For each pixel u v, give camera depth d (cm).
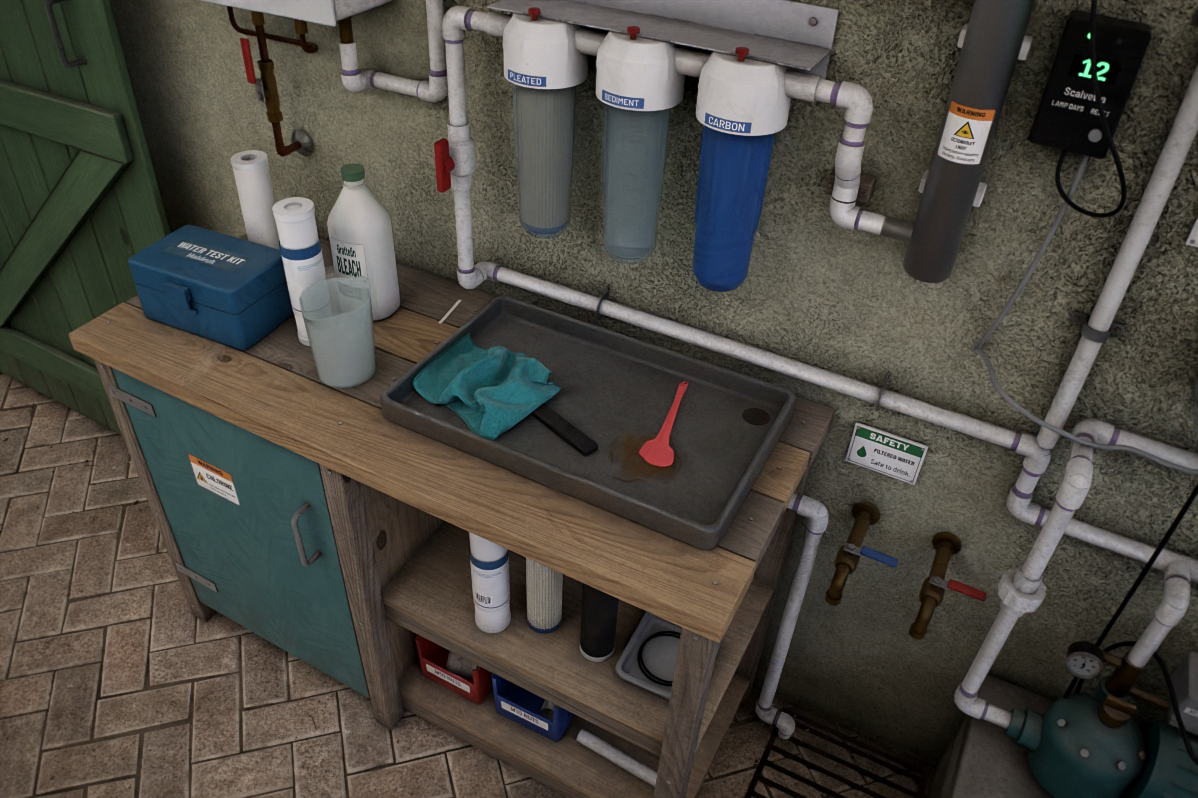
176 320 152.8
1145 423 120.8
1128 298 112.8
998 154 111.5
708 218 122.6
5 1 167.9
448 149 138.7
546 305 163.1
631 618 159.6
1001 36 96.6
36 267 215.0
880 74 113.2
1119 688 132.1
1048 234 110.7
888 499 149.5
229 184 188.4
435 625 157.4
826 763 179.9
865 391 136.1
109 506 229.3
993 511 140.6
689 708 125.6
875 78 113.7
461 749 180.3
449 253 168.0
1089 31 95.1
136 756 175.3
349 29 142.1
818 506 143.7
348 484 139.6
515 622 158.1
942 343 129.3
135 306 160.3
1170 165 99.0
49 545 217.4
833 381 137.8
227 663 193.3
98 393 235.7
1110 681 133.4
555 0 127.1
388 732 182.6
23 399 261.3
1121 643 134.2
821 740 184.0
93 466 240.7
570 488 124.4
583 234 150.2
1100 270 112.7
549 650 153.7
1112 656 131.7
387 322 158.2
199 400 141.7
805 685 186.1
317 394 141.6
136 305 160.1
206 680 190.0
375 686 173.9
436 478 127.6
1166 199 101.7
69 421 254.2
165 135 189.9
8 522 222.6
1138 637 140.0
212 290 143.7
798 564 152.2
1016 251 116.8
